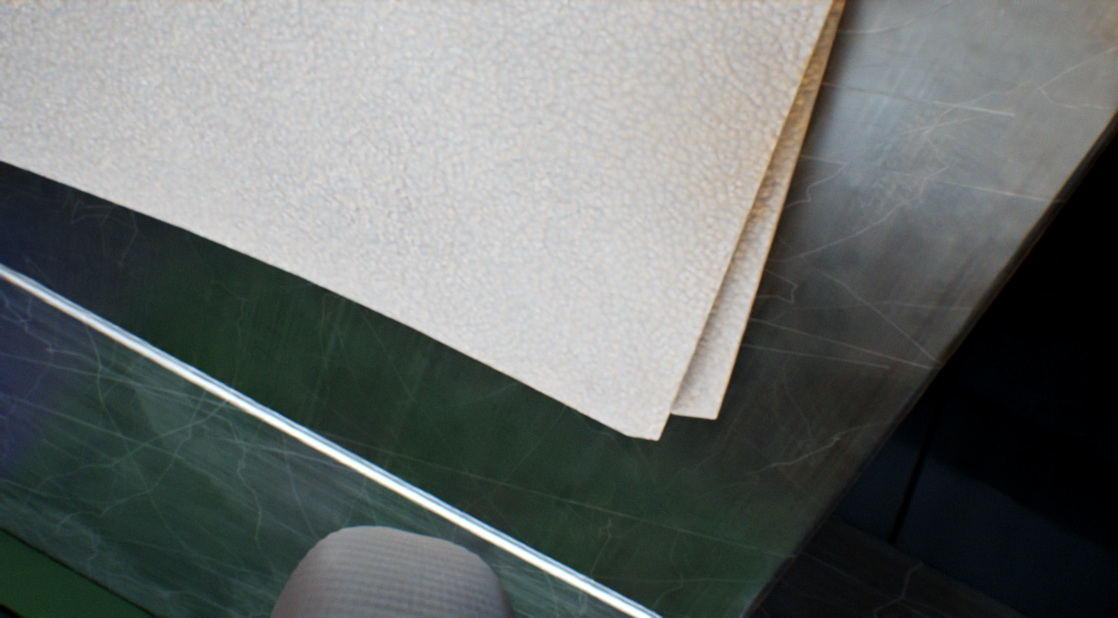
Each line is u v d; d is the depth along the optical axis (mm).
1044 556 1301
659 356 236
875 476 1301
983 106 217
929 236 235
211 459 343
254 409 326
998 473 1333
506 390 293
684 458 287
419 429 310
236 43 229
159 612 398
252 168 246
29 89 252
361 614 139
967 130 221
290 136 238
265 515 350
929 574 344
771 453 278
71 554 396
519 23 207
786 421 271
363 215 243
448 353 292
